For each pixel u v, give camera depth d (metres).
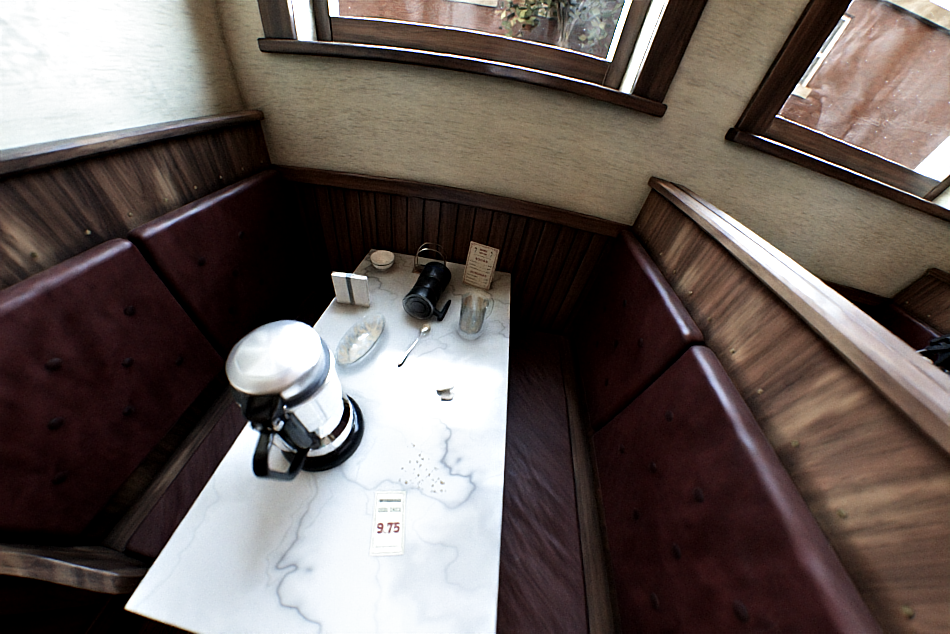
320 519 0.441
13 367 0.336
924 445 0.209
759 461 0.333
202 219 0.640
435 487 0.519
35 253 0.372
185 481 0.620
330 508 0.457
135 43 0.477
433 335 0.825
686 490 0.435
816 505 0.284
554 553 0.650
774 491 0.303
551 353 1.201
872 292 0.971
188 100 0.620
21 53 0.334
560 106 0.731
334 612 0.351
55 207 0.388
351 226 1.079
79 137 0.408
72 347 0.411
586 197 0.905
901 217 0.756
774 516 0.291
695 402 0.467
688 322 0.554
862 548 0.232
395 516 0.467
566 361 1.223
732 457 0.369
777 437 0.353
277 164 0.918
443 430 0.614
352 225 1.075
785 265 0.422
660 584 0.425
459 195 0.935
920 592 0.186
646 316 0.680
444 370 0.739
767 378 0.389
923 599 0.183
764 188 0.784
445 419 0.635
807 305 0.331
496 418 0.656
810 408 0.319
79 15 0.384
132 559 0.486
